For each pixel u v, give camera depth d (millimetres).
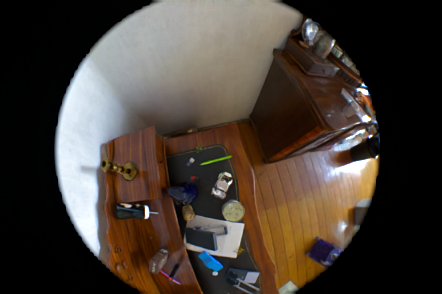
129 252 374
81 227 245
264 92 988
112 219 374
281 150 969
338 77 541
